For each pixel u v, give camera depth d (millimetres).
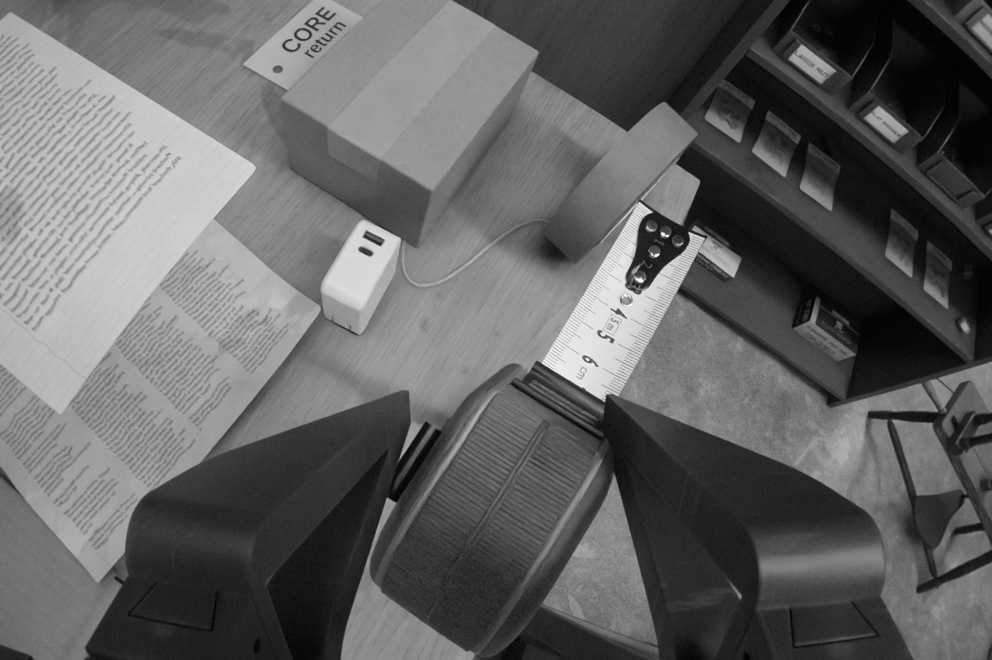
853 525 68
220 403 333
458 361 382
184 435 324
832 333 1435
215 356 345
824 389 1560
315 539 109
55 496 292
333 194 395
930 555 1390
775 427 1481
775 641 61
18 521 280
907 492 1454
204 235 367
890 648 58
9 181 344
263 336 352
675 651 92
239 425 337
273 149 399
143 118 383
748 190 1426
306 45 433
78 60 385
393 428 131
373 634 317
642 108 1412
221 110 400
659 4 1145
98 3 405
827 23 924
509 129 451
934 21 635
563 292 416
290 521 79
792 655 59
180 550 68
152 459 316
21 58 374
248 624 66
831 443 1509
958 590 1464
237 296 360
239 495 77
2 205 338
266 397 346
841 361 1507
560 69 1441
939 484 1565
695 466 92
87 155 363
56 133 363
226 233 372
